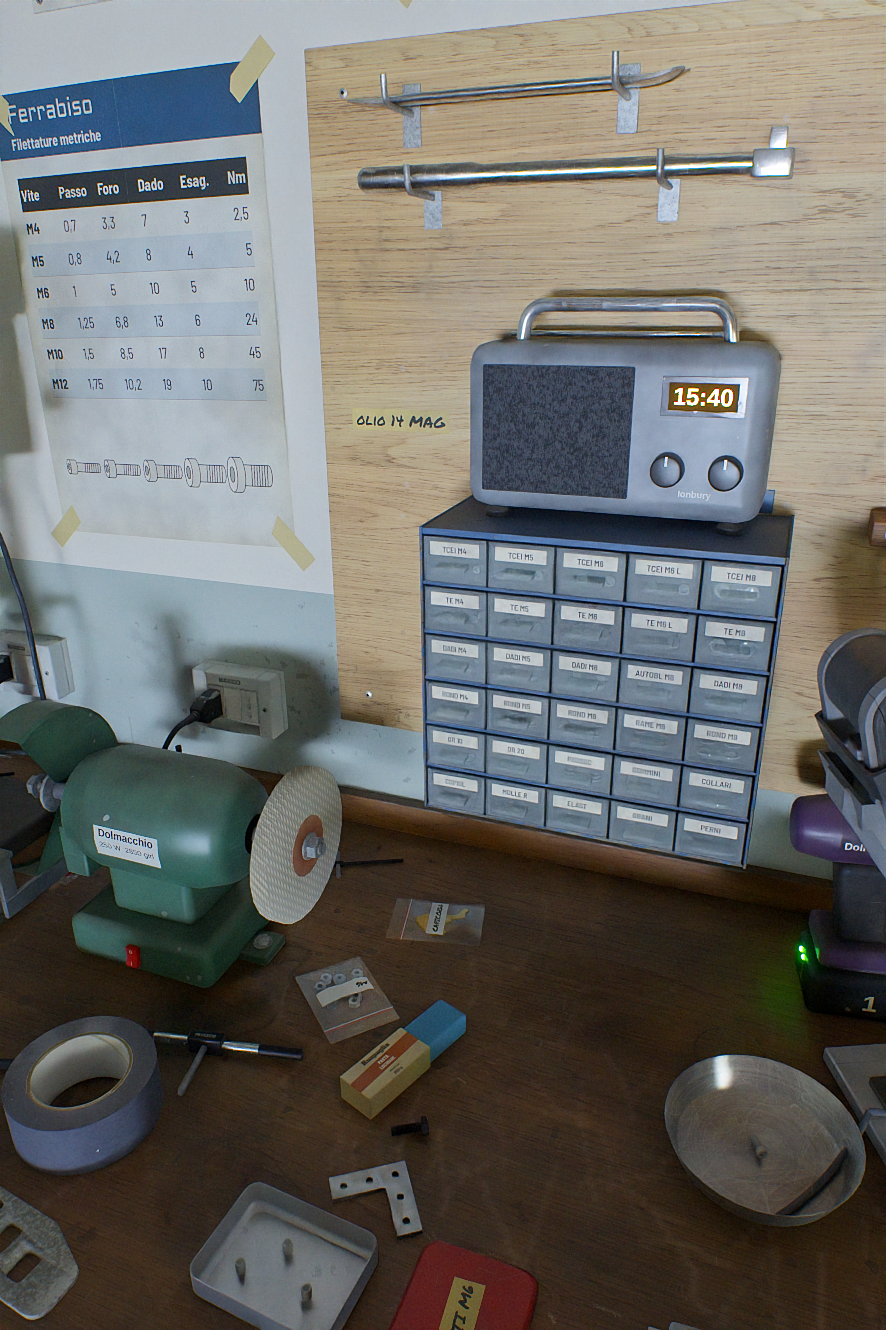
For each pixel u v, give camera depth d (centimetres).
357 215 89.0
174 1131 74.5
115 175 99.6
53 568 124.0
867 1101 74.7
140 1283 62.8
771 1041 82.8
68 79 97.8
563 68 78.0
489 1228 66.5
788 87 72.7
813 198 74.9
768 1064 76.0
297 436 103.3
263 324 99.6
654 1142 73.1
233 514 109.8
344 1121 75.3
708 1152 70.7
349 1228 64.7
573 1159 71.7
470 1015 86.3
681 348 73.3
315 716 116.7
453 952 94.6
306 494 105.6
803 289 77.5
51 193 103.3
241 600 114.4
